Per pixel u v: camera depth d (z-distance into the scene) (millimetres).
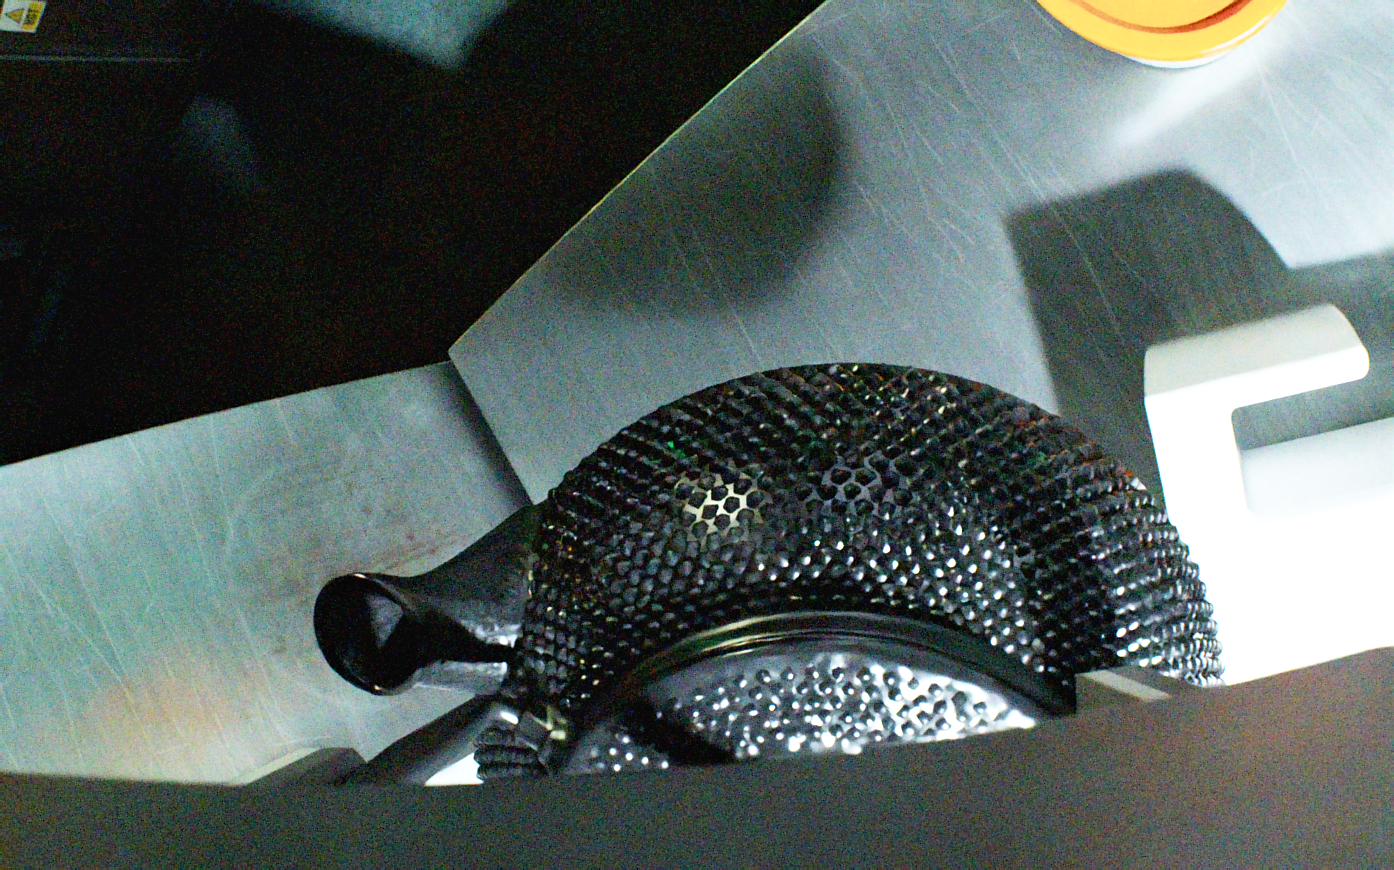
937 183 346
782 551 115
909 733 105
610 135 1396
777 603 113
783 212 381
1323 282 277
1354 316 273
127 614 311
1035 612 109
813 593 112
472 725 117
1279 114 271
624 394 440
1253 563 228
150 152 1770
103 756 277
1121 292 318
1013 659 108
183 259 2076
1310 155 269
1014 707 102
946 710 104
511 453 484
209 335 2066
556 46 1410
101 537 316
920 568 112
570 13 1384
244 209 1905
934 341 360
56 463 314
